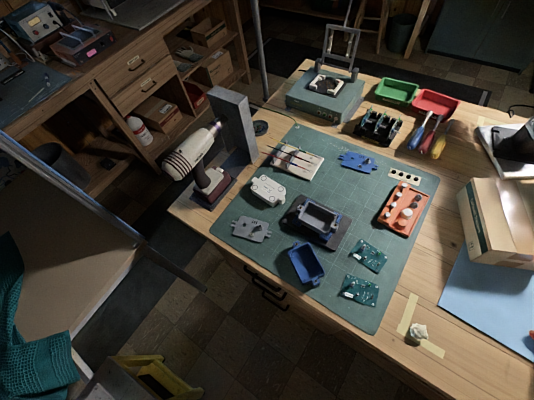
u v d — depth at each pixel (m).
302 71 1.102
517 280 0.597
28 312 0.810
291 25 3.051
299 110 0.974
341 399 1.225
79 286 0.836
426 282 0.622
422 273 0.633
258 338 1.401
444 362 0.538
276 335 1.398
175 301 1.553
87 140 2.137
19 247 0.941
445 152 0.808
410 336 0.568
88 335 1.503
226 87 2.310
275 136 0.924
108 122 2.218
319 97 0.923
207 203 0.809
